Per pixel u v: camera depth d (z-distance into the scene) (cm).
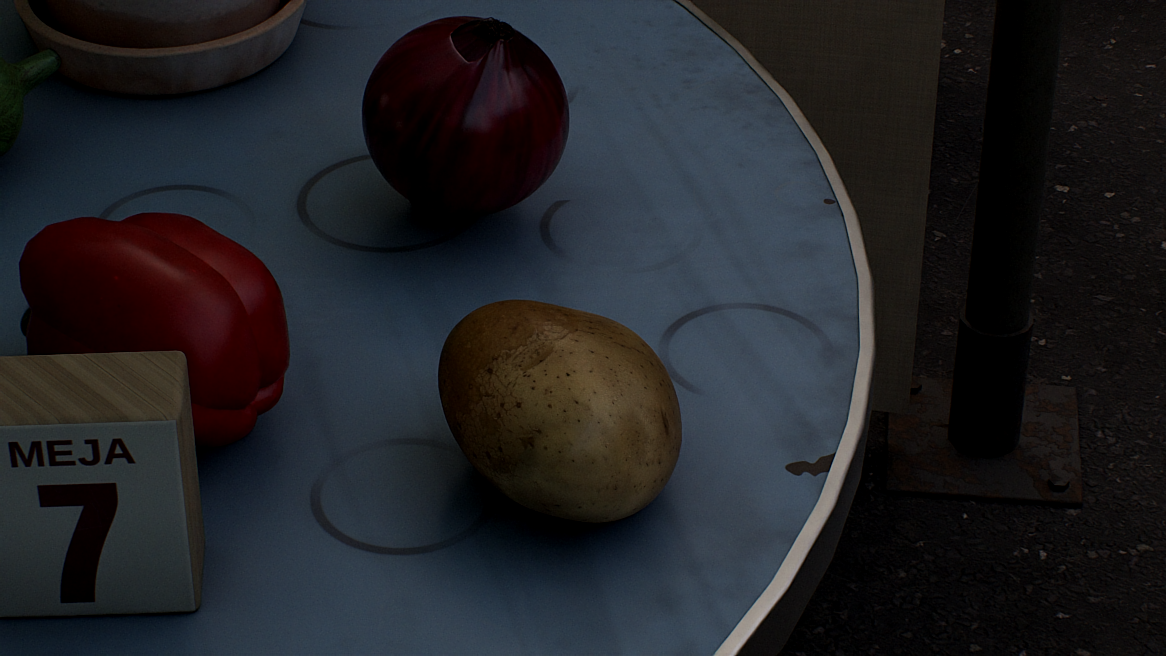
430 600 85.2
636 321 97.7
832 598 197.6
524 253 101.3
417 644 83.5
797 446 91.7
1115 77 260.1
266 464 90.9
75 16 109.7
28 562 82.9
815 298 98.9
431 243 101.9
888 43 193.4
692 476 90.4
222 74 110.4
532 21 116.0
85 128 108.7
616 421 84.8
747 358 95.9
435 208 99.9
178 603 84.2
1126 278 231.8
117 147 107.5
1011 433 209.9
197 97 110.7
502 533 87.9
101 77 109.9
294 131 108.5
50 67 106.9
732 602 85.2
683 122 109.1
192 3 108.5
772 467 90.8
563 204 104.1
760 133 108.5
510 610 84.8
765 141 108.0
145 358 82.5
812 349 96.3
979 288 202.9
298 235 102.3
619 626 84.2
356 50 113.9
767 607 84.9
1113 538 203.2
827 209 103.9
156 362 82.3
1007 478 208.4
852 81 195.7
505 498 89.4
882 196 200.5
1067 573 199.9
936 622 195.4
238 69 110.7
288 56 113.5
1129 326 225.9
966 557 201.4
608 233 102.5
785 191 104.9
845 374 95.1
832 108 197.2
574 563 86.7
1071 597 197.7
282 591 85.5
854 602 197.3
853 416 93.0
